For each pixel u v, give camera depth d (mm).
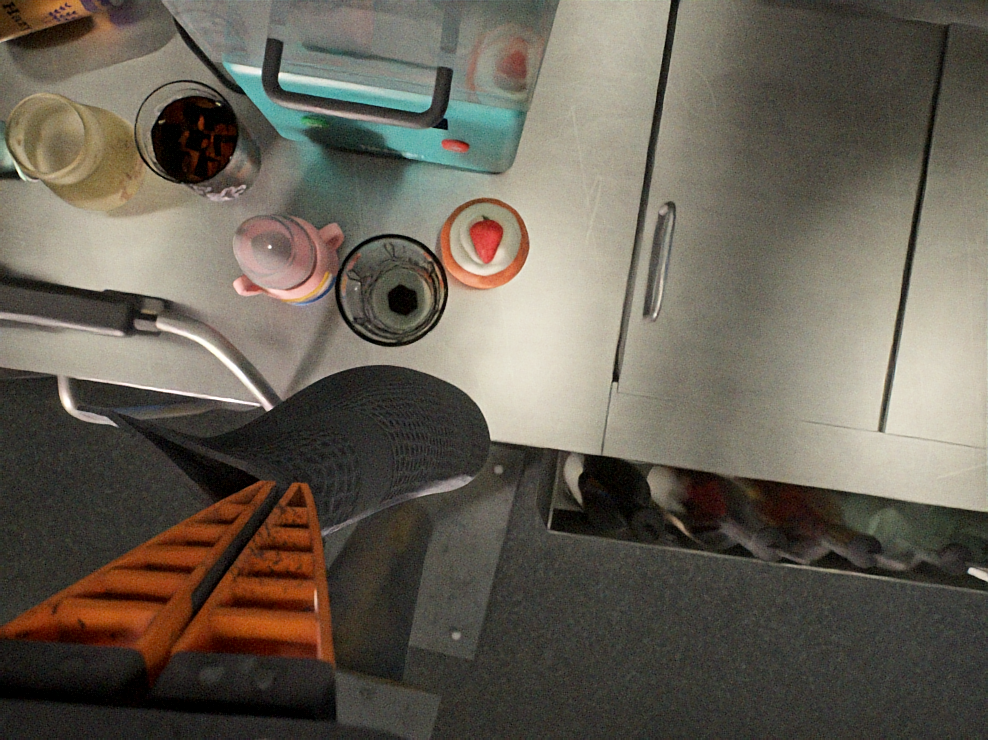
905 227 638
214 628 144
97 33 612
